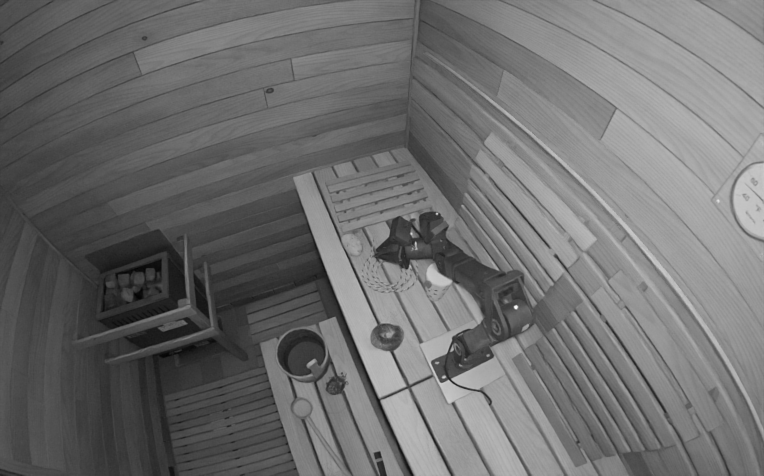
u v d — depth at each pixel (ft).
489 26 2.540
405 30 3.636
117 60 2.445
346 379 4.285
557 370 2.497
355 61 3.719
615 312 1.813
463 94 3.125
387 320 3.296
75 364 3.139
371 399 5.474
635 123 1.636
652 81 1.420
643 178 1.700
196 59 2.883
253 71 3.283
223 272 5.587
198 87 3.119
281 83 3.556
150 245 4.350
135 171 3.436
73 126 2.617
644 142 1.616
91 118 2.689
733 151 1.066
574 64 1.911
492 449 2.447
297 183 4.580
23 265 2.671
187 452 4.532
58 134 2.560
